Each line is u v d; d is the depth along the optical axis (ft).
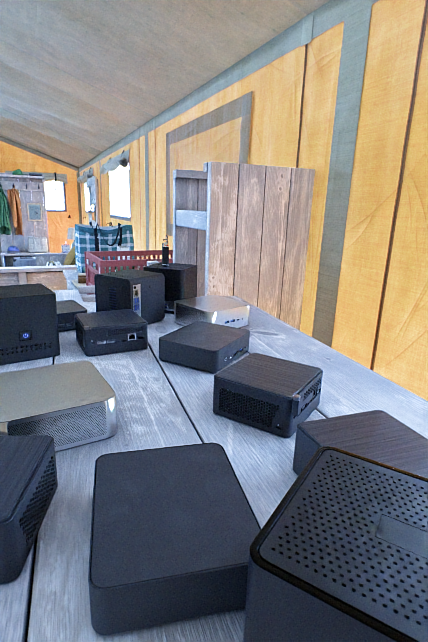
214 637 0.839
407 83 3.525
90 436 1.496
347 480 0.763
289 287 4.833
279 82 5.231
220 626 0.861
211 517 0.983
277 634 0.583
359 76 3.993
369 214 4.036
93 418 1.484
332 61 4.330
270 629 0.588
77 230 9.294
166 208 9.748
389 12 3.628
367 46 3.887
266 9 4.759
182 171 5.070
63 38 7.214
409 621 0.503
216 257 4.368
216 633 0.847
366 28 3.867
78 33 6.828
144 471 1.145
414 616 0.509
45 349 2.302
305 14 4.624
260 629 0.600
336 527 0.649
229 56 6.061
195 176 5.149
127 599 0.808
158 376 2.116
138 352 2.453
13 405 1.432
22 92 11.737
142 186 11.802
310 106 4.724
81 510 1.177
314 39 4.561
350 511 0.684
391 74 3.667
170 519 0.973
